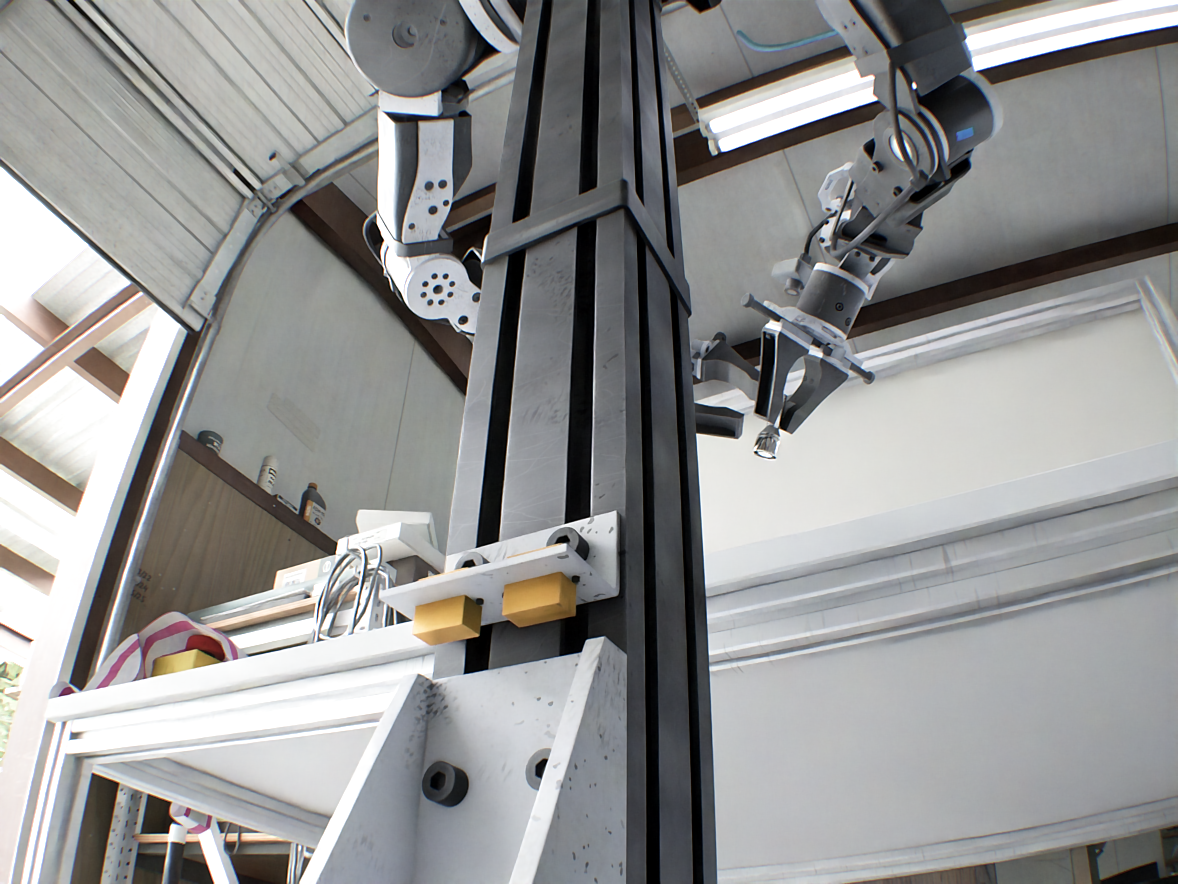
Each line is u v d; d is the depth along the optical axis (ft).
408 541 7.085
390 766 0.663
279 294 11.872
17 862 5.967
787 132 11.619
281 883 8.119
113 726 2.198
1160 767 2.613
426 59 1.896
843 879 3.636
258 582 9.492
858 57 1.764
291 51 8.487
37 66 7.122
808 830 3.174
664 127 1.312
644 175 1.107
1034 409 4.414
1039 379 4.481
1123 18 6.135
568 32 1.308
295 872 5.231
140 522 7.886
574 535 0.733
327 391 12.437
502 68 11.214
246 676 1.942
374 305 14.064
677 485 0.903
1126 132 11.157
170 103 10.366
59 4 7.137
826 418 5.075
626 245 0.948
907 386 4.899
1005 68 10.254
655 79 1.426
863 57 1.749
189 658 2.399
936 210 12.931
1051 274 13.011
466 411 0.929
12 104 6.890
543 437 0.850
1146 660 1.758
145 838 6.644
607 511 0.763
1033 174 12.112
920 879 5.155
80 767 2.296
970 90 1.741
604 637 0.651
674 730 0.736
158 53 8.128
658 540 0.810
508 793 0.648
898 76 1.691
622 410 0.815
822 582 1.400
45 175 7.389
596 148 1.128
